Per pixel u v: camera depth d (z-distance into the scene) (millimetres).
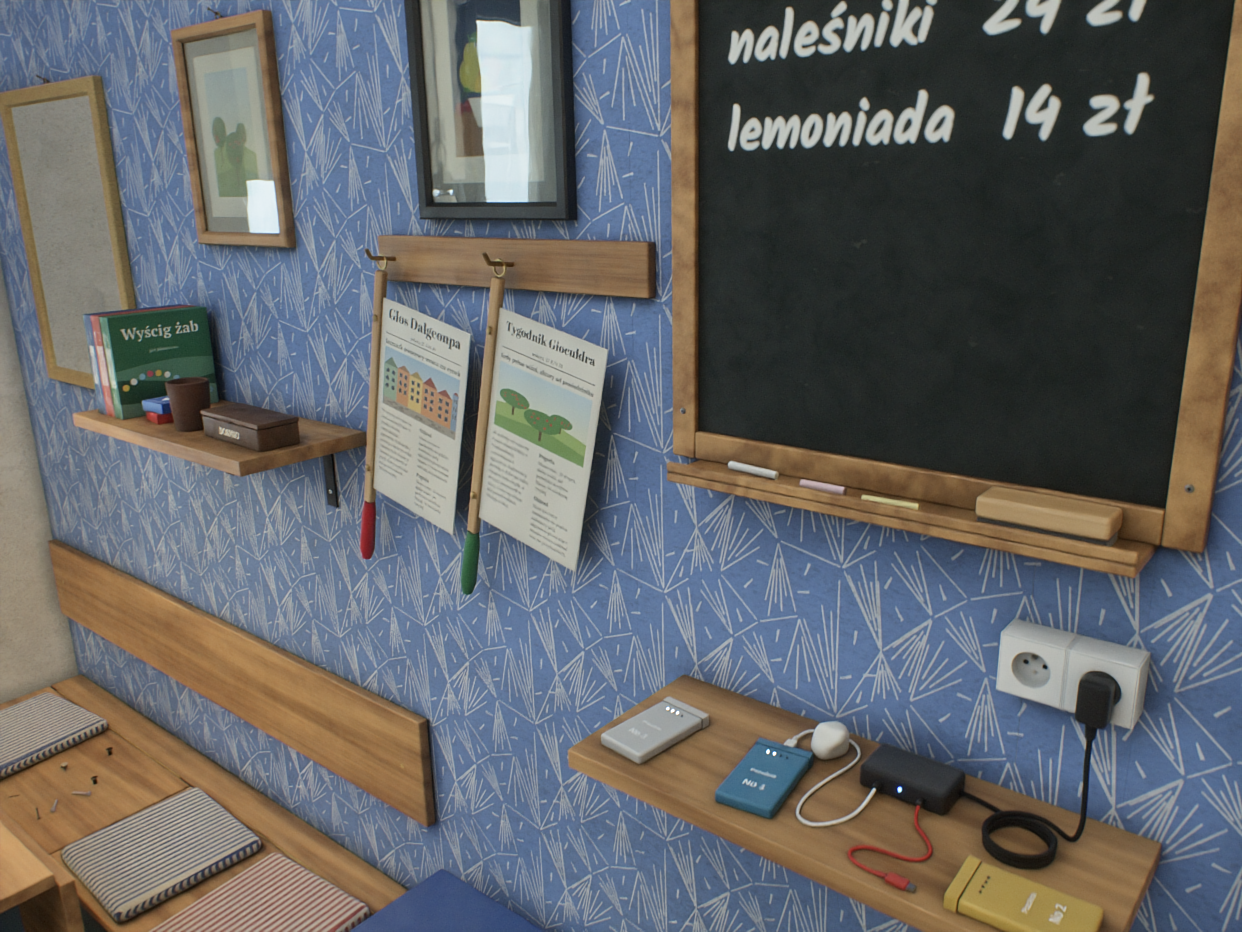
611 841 1545
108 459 2424
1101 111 875
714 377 1204
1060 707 994
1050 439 967
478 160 1382
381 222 1561
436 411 1513
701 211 1162
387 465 1625
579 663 1499
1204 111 827
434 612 1706
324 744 2006
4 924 1589
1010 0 901
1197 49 820
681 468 1172
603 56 1220
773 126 1079
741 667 1299
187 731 2491
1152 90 847
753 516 1232
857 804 1073
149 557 2401
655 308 1256
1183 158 844
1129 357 906
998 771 1098
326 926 1822
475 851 1791
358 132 1547
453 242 1441
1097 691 939
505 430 1424
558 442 1361
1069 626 1012
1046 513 926
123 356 1819
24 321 2565
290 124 1654
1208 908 986
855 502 1034
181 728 2511
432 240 1469
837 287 1074
